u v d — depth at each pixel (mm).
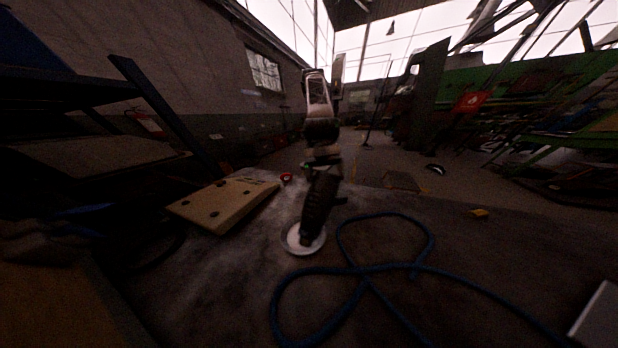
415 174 2139
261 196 502
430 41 6640
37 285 171
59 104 760
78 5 1184
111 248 359
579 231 353
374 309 228
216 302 245
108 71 1393
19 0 992
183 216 390
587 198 1365
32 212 339
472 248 321
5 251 190
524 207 1352
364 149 3697
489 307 225
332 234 373
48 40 1109
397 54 7353
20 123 1088
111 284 279
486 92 1953
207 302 246
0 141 436
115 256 337
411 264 279
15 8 987
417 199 505
